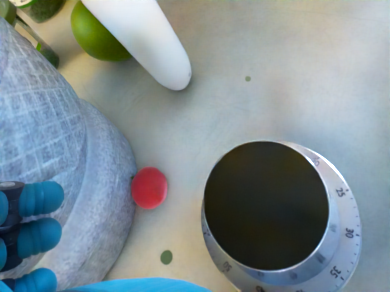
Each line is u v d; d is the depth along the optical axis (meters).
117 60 0.284
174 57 0.227
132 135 0.255
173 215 0.206
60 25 0.398
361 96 0.196
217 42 0.271
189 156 0.224
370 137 0.182
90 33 0.269
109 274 0.203
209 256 0.184
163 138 0.241
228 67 0.252
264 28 0.257
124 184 0.211
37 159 0.151
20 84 0.150
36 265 0.171
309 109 0.206
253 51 0.250
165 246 0.197
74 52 0.353
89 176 0.192
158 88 0.271
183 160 0.224
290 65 0.229
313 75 0.217
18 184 0.120
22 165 0.143
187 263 0.187
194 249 0.189
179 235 0.197
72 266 0.178
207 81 0.253
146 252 0.200
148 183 0.199
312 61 0.223
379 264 0.151
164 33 0.214
